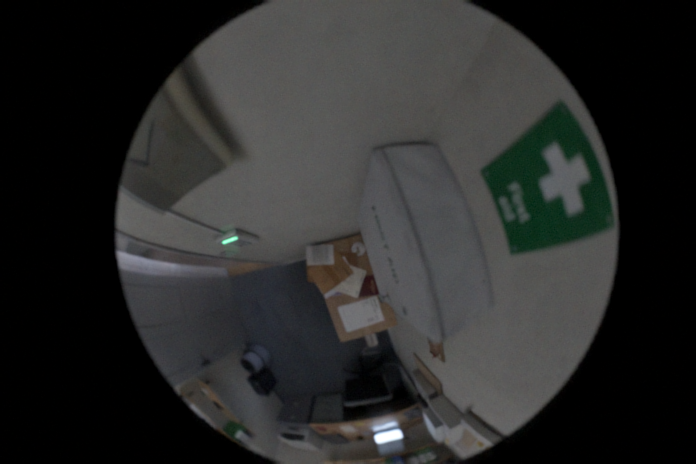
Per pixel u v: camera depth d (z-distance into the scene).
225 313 1.223
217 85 0.057
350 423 0.721
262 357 1.249
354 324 1.015
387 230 0.306
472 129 0.182
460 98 0.168
